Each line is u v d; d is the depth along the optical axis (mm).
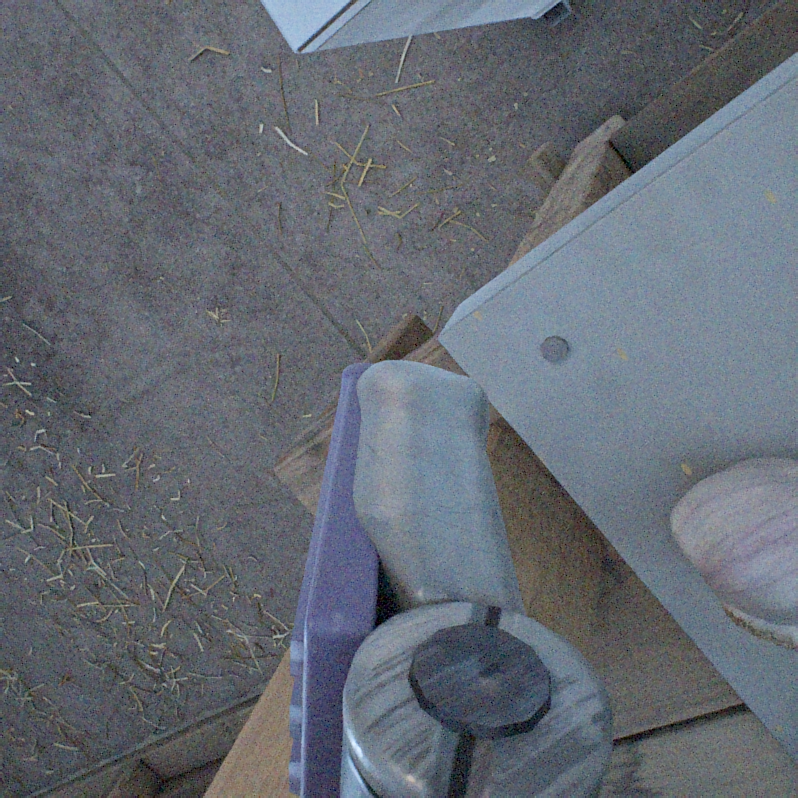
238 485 1319
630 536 237
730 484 185
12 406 1414
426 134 931
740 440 211
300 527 1319
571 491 237
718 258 190
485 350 223
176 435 1311
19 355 1344
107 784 1913
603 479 231
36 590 1676
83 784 1955
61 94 1069
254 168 1027
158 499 1404
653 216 191
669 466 222
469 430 58
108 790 1762
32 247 1217
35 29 1035
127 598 1573
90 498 1466
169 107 1025
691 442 216
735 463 215
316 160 993
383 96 926
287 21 264
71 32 1020
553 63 849
